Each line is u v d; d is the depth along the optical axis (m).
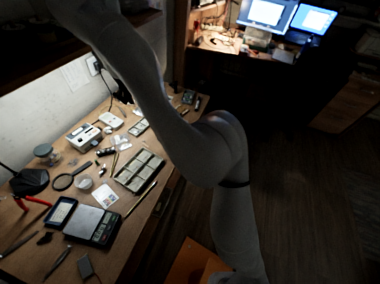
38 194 0.601
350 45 1.884
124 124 0.858
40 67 0.413
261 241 1.292
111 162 0.715
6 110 0.559
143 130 0.837
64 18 0.241
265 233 1.332
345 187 1.705
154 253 1.159
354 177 1.795
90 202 0.606
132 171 0.683
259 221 1.385
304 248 1.300
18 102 0.583
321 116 2.017
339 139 2.159
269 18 1.806
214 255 1.185
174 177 1.361
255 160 1.775
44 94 0.655
